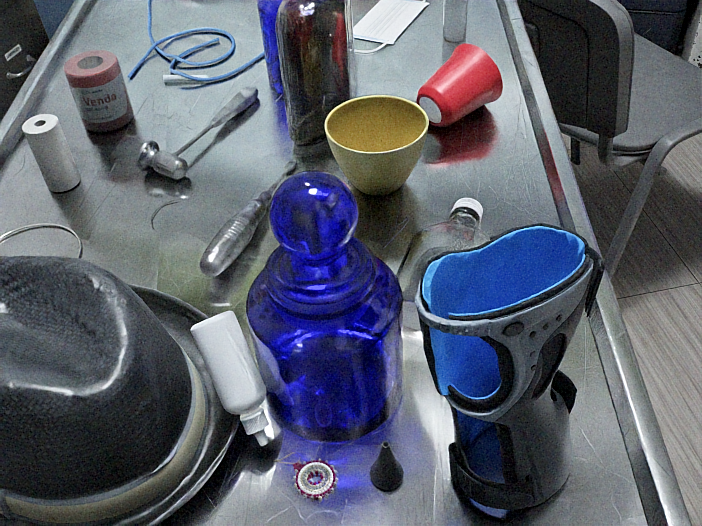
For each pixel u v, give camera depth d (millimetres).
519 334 403
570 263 458
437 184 769
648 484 508
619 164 1476
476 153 803
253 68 962
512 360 413
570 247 453
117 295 512
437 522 507
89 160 838
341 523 510
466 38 985
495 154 800
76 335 509
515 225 717
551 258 462
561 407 497
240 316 653
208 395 590
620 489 517
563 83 1403
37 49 2415
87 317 509
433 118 830
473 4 1054
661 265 1892
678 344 1711
